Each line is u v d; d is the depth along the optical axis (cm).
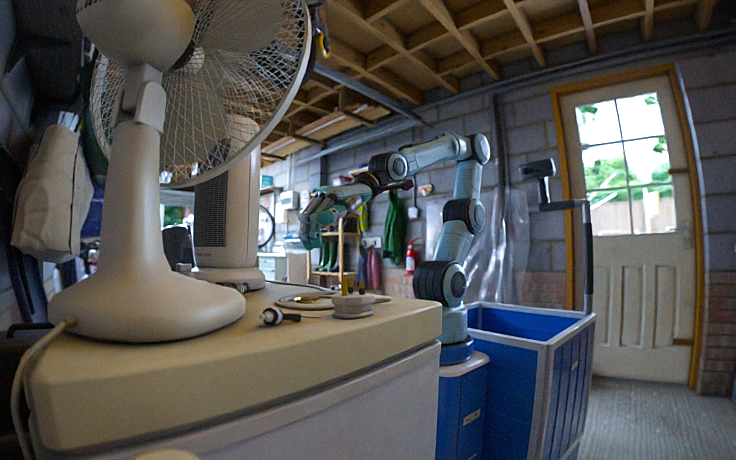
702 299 129.9
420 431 44.7
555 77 195.7
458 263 84.6
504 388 79.7
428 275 82.5
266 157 384.0
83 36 71.9
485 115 239.9
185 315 25.8
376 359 37.5
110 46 24.7
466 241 89.8
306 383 29.5
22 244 58.7
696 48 128.6
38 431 17.2
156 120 30.9
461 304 84.3
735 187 113.5
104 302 23.1
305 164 411.8
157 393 19.2
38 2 51.5
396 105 235.5
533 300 208.0
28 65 74.9
